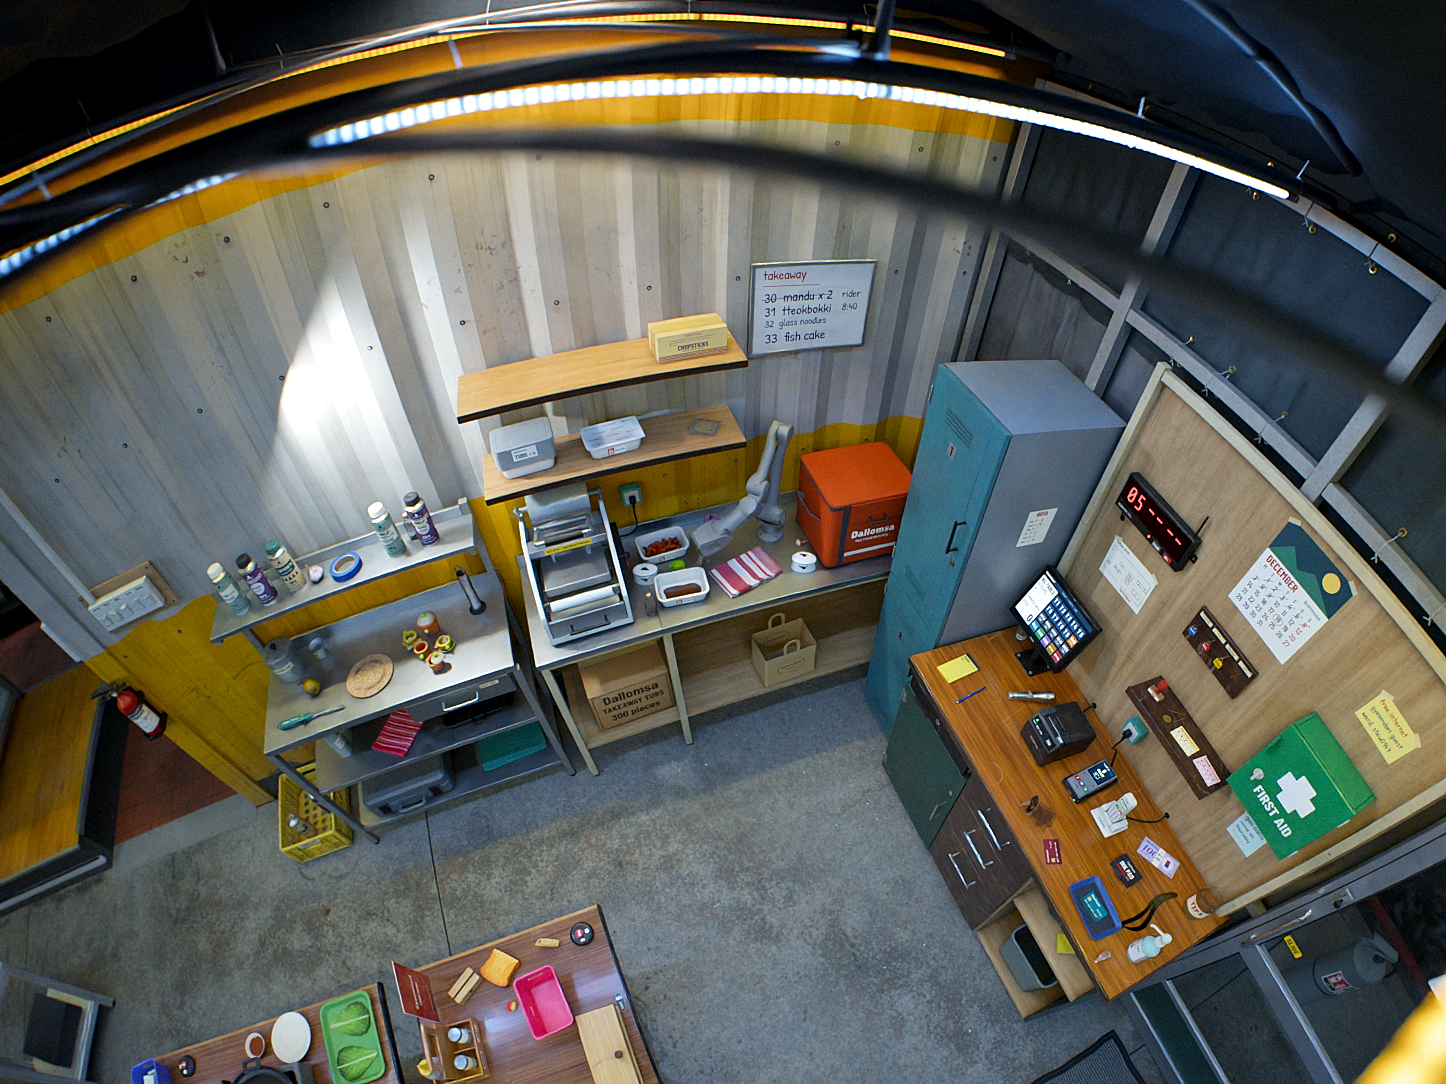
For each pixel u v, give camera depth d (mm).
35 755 1666
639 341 1690
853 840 2845
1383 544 1214
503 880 2407
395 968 1360
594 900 2463
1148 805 2162
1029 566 2160
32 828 1521
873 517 2302
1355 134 548
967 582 2072
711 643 2920
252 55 519
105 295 667
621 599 2086
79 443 843
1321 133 808
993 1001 2598
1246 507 1482
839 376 2233
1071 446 1711
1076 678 2355
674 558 2326
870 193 154
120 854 1859
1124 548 1920
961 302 2125
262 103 610
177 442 1074
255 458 1277
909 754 2623
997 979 2650
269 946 1968
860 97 1343
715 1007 2364
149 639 1398
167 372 908
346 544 1631
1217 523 1580
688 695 2758
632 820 2673
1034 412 1658
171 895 1890
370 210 998
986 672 2310
